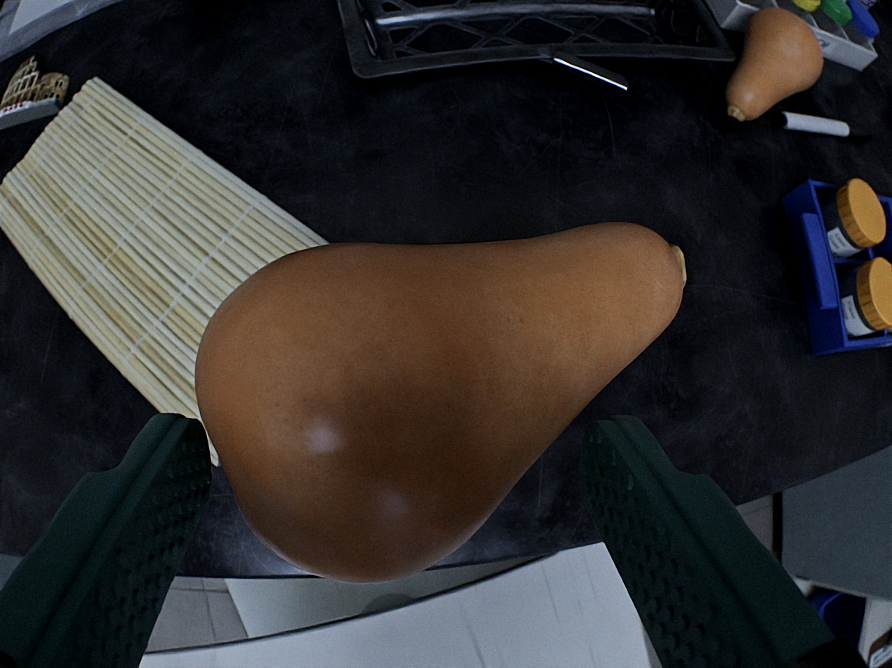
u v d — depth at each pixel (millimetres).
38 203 247
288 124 275
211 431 86
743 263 281
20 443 231
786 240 288
